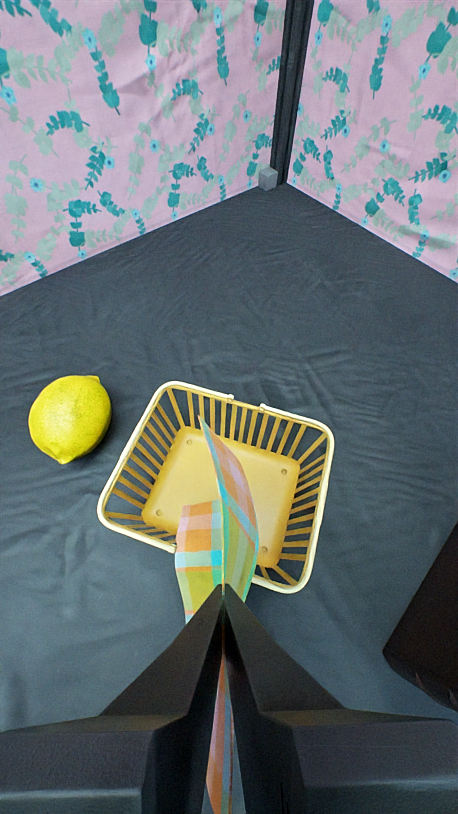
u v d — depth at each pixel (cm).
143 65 36.3
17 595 26.5
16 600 26.3
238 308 43.5
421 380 37.8
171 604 26.3
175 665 6.5
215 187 54.3
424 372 38.4
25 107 32.6
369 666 24.4
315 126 50.0
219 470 15.5
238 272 47.3
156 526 28.4
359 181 49.5
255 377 37.8
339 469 32.3
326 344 40.5
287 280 46.5
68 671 24.1
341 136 47.8
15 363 38.5
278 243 50.9
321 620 25.9
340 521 29.7
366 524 29.6
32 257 43.5
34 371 38.0
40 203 39.6
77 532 29.0
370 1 36.3
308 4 40.4
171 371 38.1
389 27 36.4
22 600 26.3
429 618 22.8
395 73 38.4
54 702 23.1
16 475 31.6
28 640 25.0
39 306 43.4
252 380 37.6
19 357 39.0
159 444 33.4
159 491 30.5
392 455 33.1
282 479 31.4
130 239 51.1
